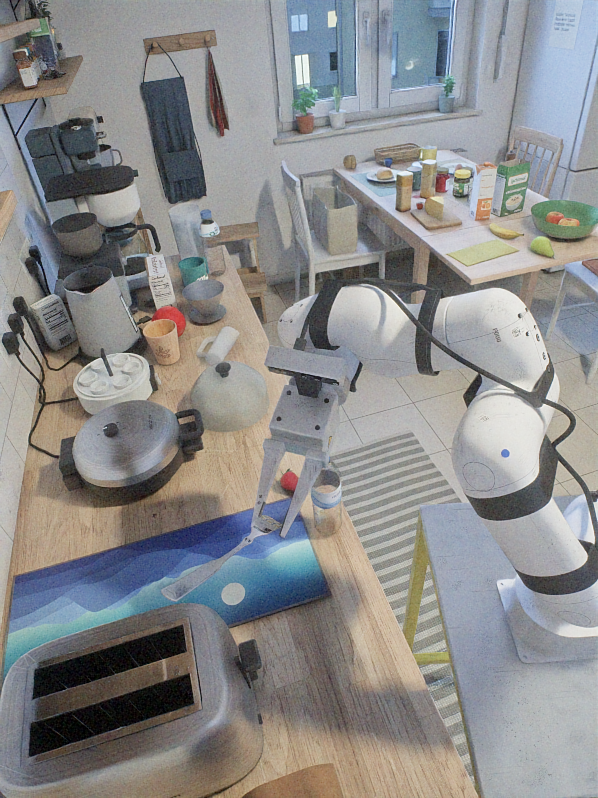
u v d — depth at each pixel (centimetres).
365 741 62.5
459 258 193.7
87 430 96.1
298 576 80.4
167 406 115.3
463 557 83.6
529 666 69.7
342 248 267.9
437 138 314.3
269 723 64.9
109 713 53.1
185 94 255.8
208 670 52.7
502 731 63.9
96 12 226.9
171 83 251.0
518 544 48.2
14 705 51.0
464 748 134.7
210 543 86.3
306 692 67.5
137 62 244.1
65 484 93.7
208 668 52.8
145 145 268.4
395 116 306.7
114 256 136.5
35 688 52.7
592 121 263.4
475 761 61.9
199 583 44.8
